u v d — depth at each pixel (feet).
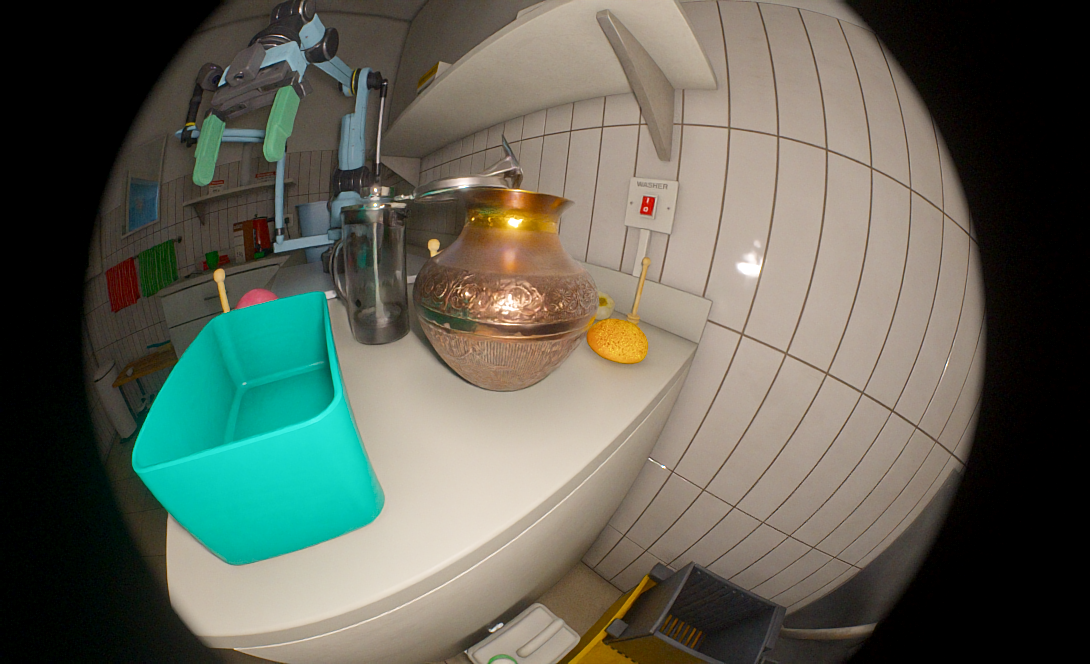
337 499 0.245
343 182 1.408
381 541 0.285
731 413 1.109
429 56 2.574
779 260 0.816
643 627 0.791
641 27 0.490
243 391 0.444
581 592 1.988
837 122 0.348
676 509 1.419
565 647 0.737
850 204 0.465
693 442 1.296
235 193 2.369
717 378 1.151
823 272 0.660
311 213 1.853
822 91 0.322
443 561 0.283
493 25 1.548
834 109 0.324
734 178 0.864
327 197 4.190
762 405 0.976
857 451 0.530
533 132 1.643
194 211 1.830
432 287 0.490
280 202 1.152
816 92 0.351
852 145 0.339
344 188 1.439
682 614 1.071
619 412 0.664
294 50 0.245
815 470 0.722
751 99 0.631
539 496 0.420
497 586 0.520
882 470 0.366
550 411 0.648
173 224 1.444
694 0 0.473
